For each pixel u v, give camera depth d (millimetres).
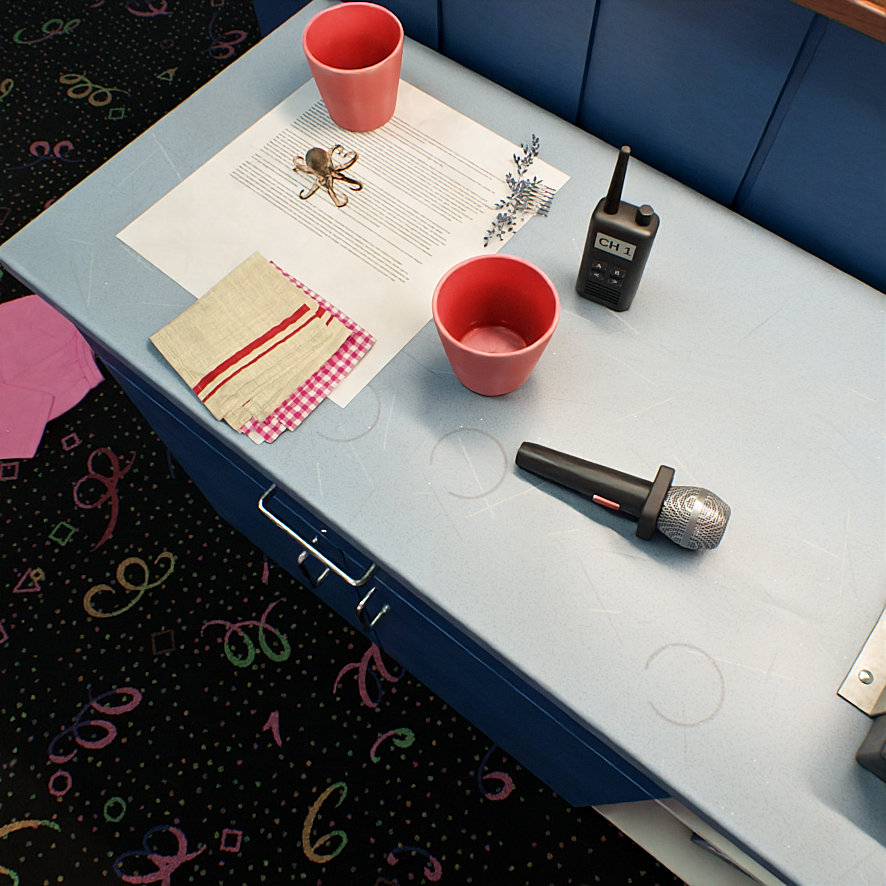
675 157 865
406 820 1411
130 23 2333
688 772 609
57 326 1864
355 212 850
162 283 815
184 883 1372
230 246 833
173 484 1696
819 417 738
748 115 768
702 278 807
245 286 789
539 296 710
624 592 670
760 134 775
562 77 884
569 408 746
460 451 729
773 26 687
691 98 796
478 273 716
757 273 809
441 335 678
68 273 823
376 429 740
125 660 1538
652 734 622
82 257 831
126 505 1677
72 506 1678
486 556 686
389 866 1379
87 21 2341
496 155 882
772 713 627
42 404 1769
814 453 722
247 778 1444
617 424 738
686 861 1296
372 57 898
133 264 826
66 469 1715
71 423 1763
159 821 1415
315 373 757
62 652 1546
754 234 831
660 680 639
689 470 717
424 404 750
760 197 831
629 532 693
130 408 1776
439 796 1427
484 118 908
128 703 1504
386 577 855
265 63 953
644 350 772
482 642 665
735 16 702
